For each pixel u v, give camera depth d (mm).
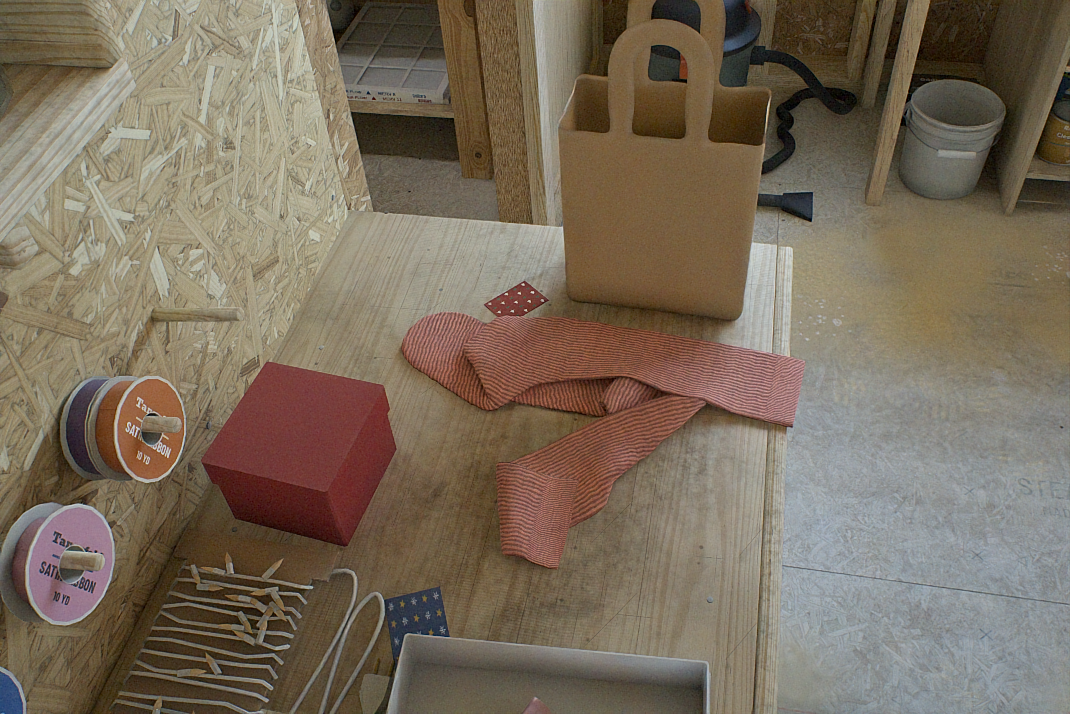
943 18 2885
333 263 1168
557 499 902
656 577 851
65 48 495
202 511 929
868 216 2553
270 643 813
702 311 1058
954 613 1771
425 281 1136
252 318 1004
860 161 2718
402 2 3039
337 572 867
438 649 783
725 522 885
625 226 997
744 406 971
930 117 2627
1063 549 1846
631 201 973
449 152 2868
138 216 790
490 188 2735
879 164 2484
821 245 2486
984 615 1764
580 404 986
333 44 1185
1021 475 1968
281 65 1007
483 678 793
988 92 2512
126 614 832
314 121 1101
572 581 854
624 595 841
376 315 1101
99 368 760
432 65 2735
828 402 2130
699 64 849
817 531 1909
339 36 2946
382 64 2764
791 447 2053
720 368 1009
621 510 901
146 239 804
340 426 871
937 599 1792
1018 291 2328
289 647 826
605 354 1025
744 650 800
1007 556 1844
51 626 733
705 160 917
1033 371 2153
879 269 2410
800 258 2454
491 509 911
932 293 2341
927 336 2245
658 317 1071
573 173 962
